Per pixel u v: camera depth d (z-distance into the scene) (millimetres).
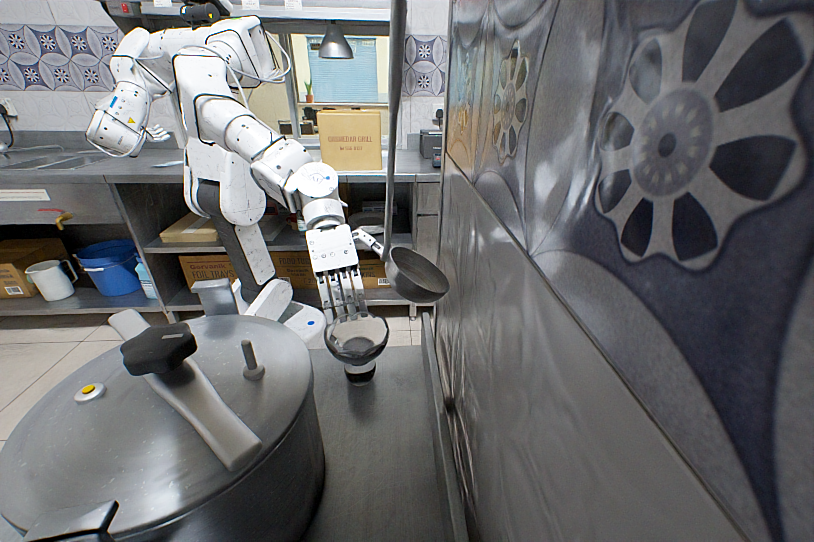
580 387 147
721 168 82
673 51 96
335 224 628
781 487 71
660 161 101
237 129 652
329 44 1671
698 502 91
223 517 274
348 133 1568
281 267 2007
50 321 2040
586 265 141
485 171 287
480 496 327
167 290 1929
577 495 151
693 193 90
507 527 248
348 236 628
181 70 649
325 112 1677
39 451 273
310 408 363
